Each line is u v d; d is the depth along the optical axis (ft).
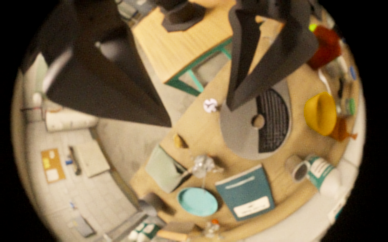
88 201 3.475
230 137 0.897
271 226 0.556
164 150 1.216
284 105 0.697
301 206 0.432
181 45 1.146
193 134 1.074
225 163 0.971
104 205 4.117
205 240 1.006
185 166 1.136
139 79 0.175
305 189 0.531
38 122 2.608
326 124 0.430
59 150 3.786
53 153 3.171
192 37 1.084
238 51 0.173
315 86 0.533
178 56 1.173
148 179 1.385
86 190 3.905
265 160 0.820
